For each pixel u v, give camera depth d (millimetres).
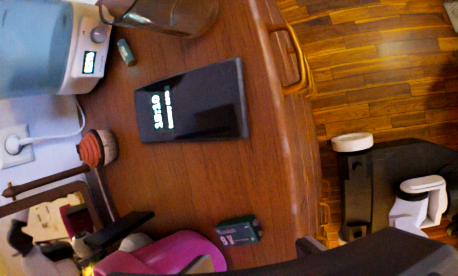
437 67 552
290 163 162
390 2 587
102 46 220
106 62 258
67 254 234
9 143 202
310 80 352
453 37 450
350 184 729
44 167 290
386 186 669
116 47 239
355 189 722
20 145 226
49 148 305
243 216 189
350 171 703
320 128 923
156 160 237
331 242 997
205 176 204
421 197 462
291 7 839
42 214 216
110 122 277
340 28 758
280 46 302
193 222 229
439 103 586
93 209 300
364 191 703
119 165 287
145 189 263
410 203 482
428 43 546
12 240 156
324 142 926
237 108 160
